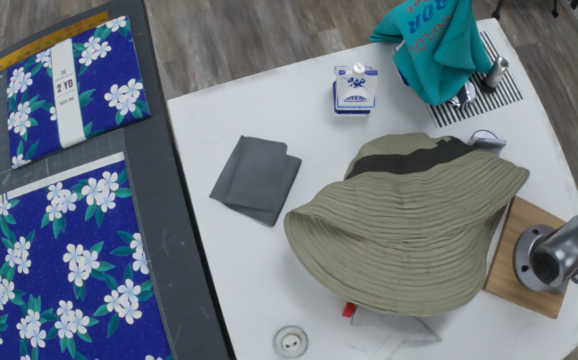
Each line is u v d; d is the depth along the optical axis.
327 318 0.626
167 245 0.692
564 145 1.707
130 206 0.710
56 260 0.683
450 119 0.713
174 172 0.727
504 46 0.759
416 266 0.553
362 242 0.565
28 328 0.647
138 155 0.737
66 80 0.763
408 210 0.583
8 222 0.703
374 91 0.659
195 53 1.852
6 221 0.704
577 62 1.839
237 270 0.649
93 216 0.705
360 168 0.608
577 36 1.892
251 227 0.668
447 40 0.579
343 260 0.562
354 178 0.595
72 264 0.682
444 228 0.569
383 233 0.565
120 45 0.783
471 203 0.588
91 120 0.739
